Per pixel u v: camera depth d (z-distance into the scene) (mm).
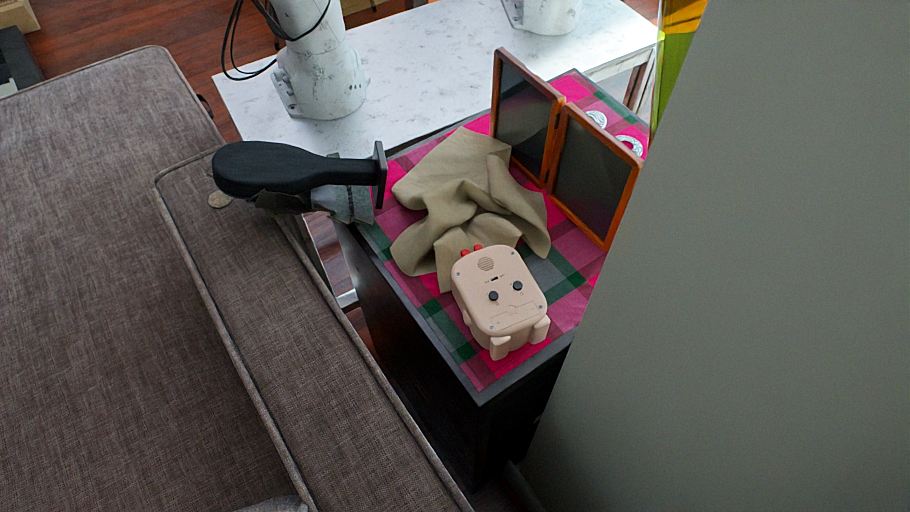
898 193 232
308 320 727
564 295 778
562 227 845
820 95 239
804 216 276
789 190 276
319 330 718
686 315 401
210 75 2078
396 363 1189
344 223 772
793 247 291
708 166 314
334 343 707
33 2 2372
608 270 461
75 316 931
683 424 481
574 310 764
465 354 728
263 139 1032
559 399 721
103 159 1145
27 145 1159
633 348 490
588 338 558
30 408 843
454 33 1217
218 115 1951
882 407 293
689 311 395
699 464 492
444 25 1235
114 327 923
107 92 1269
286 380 678
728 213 318
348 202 856
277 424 654
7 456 802
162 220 1069
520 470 1134
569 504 940
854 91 227
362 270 946
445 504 599
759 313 337
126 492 780
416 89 1110
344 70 1010
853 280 270
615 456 653
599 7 1274
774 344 339
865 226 252
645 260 410
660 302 420
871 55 215
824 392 323
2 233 1036
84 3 2365
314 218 1684
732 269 338
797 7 229
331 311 741
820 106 242
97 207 1073
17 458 801
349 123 1055
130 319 935
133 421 840
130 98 1265
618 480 684
